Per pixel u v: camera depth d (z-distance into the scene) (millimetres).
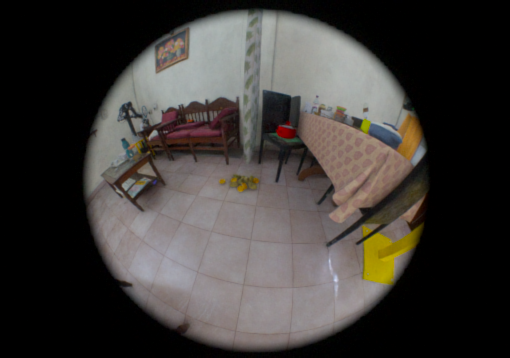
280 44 623
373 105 810
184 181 1034
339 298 280
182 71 869
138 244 428
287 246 607
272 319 253
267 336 165
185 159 1418
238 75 989
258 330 199
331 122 436
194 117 1451
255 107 1006
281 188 1044
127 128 1088
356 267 410
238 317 259
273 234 676
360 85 705
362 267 393
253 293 377
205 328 168
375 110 845
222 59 813
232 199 901
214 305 296
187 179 1064
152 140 1144
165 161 1370
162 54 528
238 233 669
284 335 162
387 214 267
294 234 675
